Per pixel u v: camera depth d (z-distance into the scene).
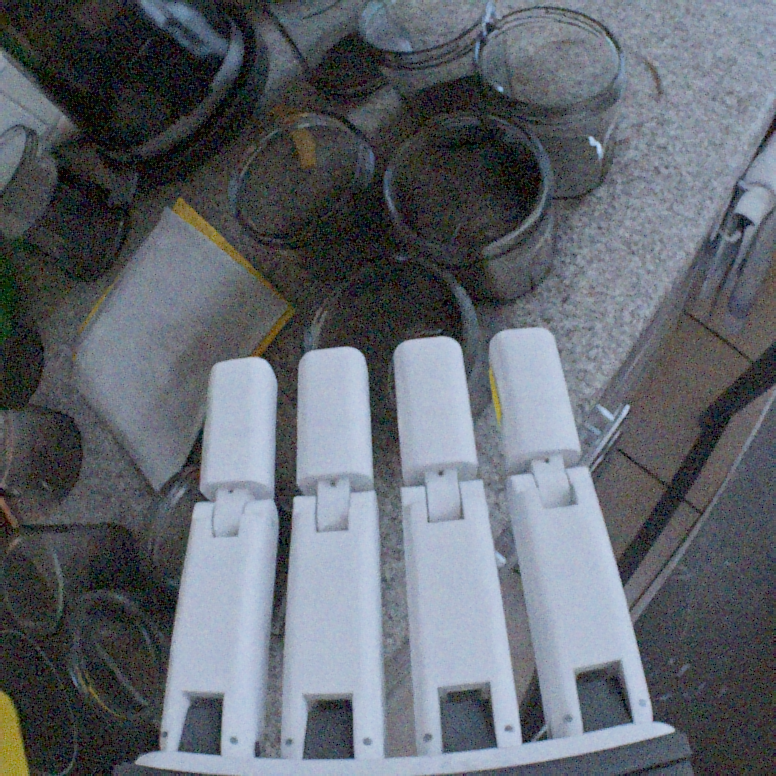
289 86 0.458
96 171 0.513
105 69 0.354
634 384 0.852
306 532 0.105
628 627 0.086
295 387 0.398
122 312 0.450
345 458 0.115
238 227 0.440
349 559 0.101
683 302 0.793
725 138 0.343
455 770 0.064
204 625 0.092
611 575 0.093
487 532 0.103
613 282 0.350
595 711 0.077
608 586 0.091
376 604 0.096
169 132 0.430
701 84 0.355
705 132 0.348
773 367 0.601
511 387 0.121
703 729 0.351
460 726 0.078
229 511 0.112
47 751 0.402
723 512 0.385
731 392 0.789
